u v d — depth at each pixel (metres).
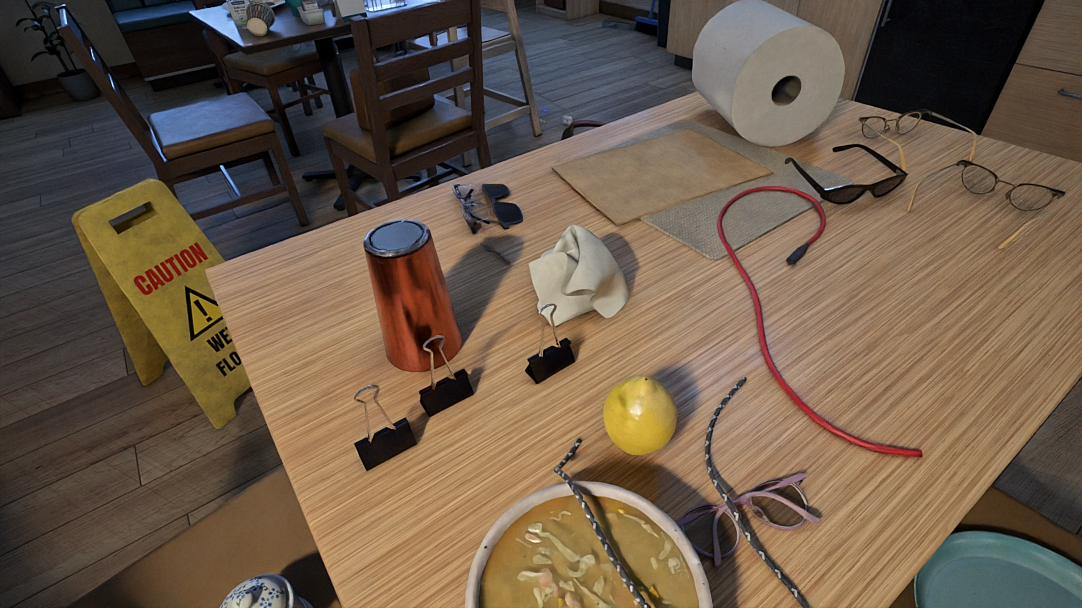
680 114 1.116
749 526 0.448
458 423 0.545
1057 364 0.560
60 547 1.265
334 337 0.654
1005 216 0.770
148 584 0.728
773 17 0.903
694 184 0.872
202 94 3.761
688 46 3.419
